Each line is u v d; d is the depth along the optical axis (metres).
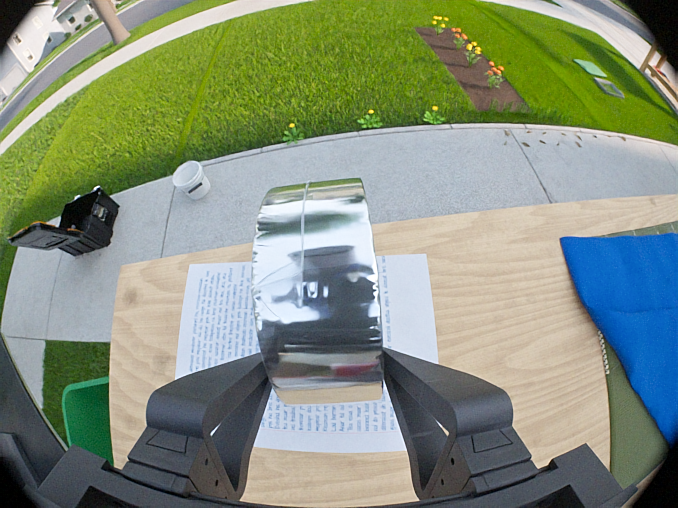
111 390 0.211
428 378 0.084
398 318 0.218
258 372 0.103
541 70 1.703
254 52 2.067
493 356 0.196
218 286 0.246
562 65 1.739
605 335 0.172
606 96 1.553
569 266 0.211
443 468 0.062
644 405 0.140
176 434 0.058
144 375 0.217
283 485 0.172
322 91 1.675
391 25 2.076
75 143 2.001
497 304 0.212
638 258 0.191
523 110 1.346
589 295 0.192
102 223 1.307
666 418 0.116
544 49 1.875
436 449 0.082
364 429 0.186
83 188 1.625
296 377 0.103
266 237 0.107
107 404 0.586
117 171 1.606
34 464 0.138
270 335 0.099
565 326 0.194
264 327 0.099
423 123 1.465
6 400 0.170
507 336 0.200
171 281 0.254
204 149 1.531
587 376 0.172
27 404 0.170
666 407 0.122
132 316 0.242
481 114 1.450
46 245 1.061
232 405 0.077
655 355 0.150
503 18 2.218
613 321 0.164
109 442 0.540
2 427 0.153
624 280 0.189
